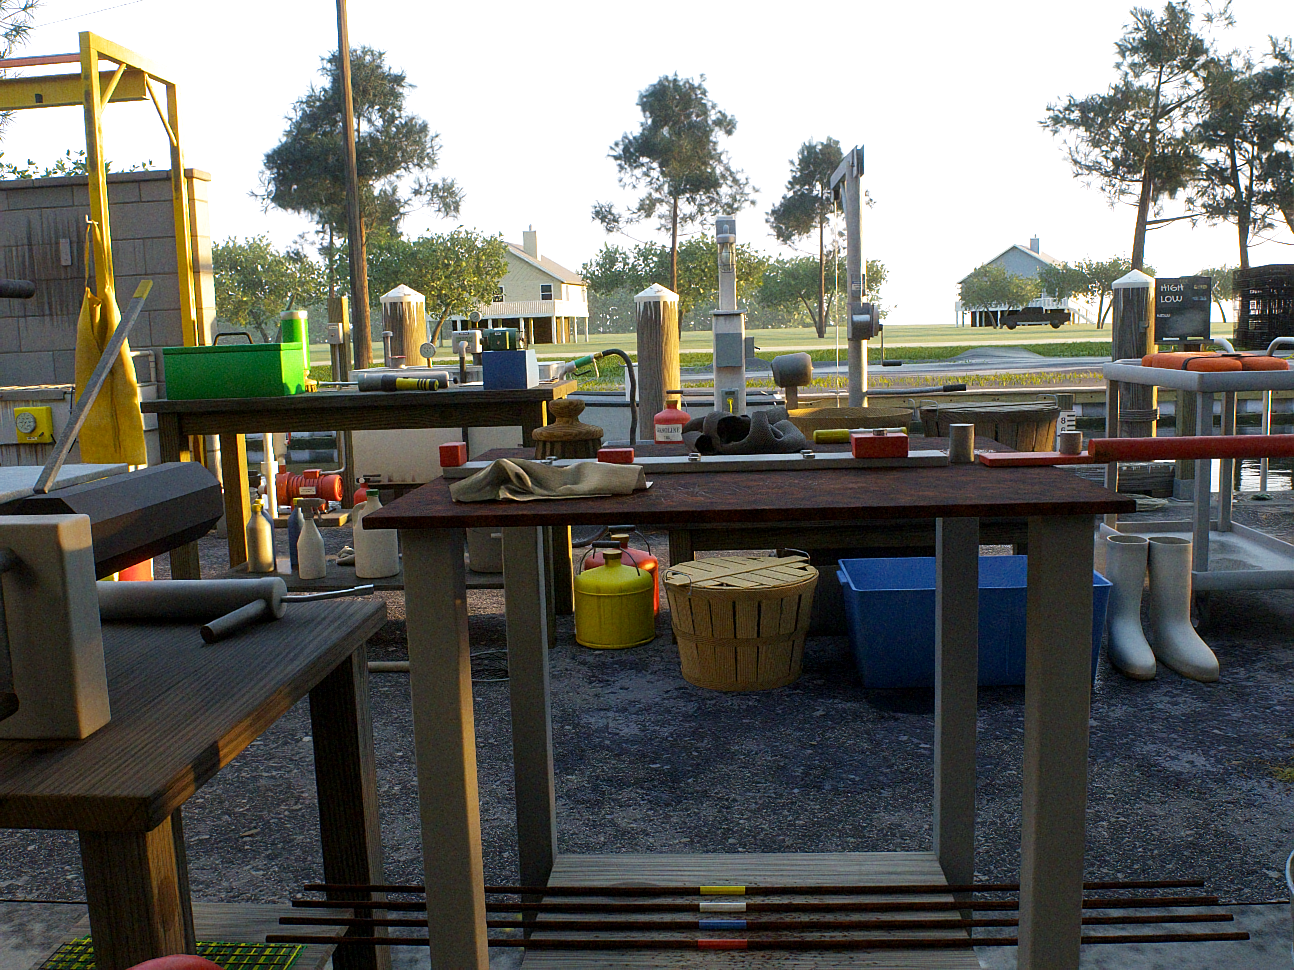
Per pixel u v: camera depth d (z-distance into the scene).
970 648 1.548
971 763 1.570
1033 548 1.071
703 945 1.359
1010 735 2.769
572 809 2.429
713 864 1.581
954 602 1.541
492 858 2.208
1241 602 3.945
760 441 1.416
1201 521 3.416
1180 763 2.546
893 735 2.802
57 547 1.104
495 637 3.836
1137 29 24.327
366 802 1.670
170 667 1.388
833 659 3.459
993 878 2.056
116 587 1.618
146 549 1.310
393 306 6.591
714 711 3.026
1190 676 3.131
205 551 5.583
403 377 3.632
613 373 23.549
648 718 2.988
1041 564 1.048
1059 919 1.093
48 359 6.471
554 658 3.568
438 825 1.118
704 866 1.576
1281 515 5.590
